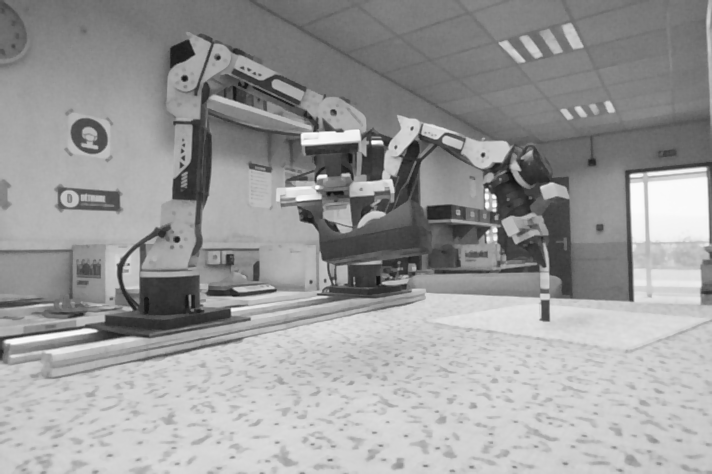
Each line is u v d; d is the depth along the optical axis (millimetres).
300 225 3549
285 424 394
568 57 4245
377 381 518
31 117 2091
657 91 5227
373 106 4454
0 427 398
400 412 418
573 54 4181
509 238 7626
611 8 3384
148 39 2568
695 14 3493
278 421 401
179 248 741
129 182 2455
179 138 746
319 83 3789
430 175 5431
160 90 2619
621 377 517
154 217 2566
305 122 3307
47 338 663
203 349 707
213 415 419
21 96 2062
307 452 338
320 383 514
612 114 6103
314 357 641
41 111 2125
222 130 2967
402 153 1112
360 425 389
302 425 391
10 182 2018
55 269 2152
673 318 903
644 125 6691
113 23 2410
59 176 2179
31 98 2093
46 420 413
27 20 2090
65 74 2213
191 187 747
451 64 4360
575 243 7367
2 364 632
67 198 2203
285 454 335
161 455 337
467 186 6369
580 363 582
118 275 772
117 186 2402
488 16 3471
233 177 3029
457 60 4270
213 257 2849
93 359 597
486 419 397
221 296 2307
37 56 2118
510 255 7613
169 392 491
